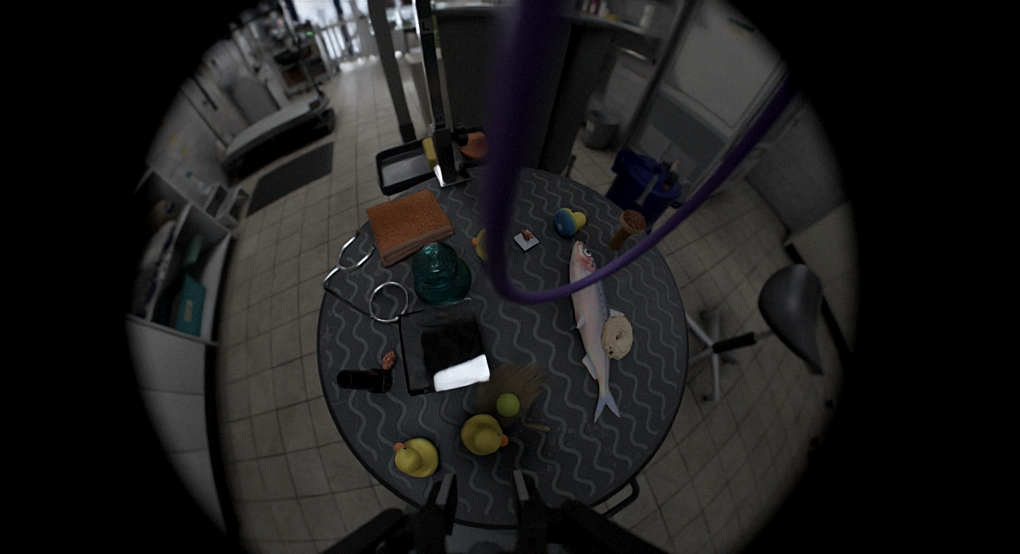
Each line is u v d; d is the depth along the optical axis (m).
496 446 0.185
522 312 0.293
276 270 1.001
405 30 2.703
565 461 0.215
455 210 0.365
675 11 0.558
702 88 0.739
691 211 0.089
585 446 0.221
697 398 0.761
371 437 0.220
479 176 0.403
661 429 0.224
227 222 1.097
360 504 0.583
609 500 0.609
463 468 0.211
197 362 0.611
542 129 0.751
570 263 0.301
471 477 0.207
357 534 0.056
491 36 0.442
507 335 0.280
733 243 1.167
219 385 0.702
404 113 1.182
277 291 0.947
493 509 0.190
